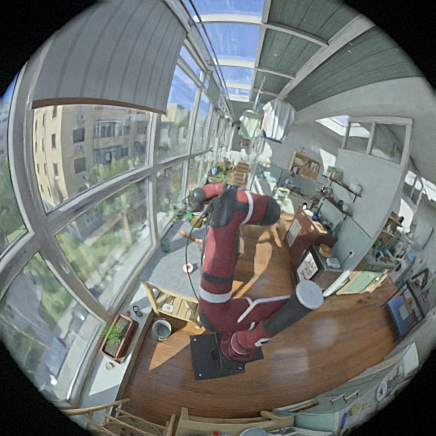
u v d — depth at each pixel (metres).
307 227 1.989
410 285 0.750
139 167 1.028
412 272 1.310
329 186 1.953
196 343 1.028
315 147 3.294
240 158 7.378
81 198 0.522
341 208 1.558
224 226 0.372
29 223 0.212
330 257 1.524
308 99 1.788
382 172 0.885
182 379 0.687
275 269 2.088
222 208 0.381
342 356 0.781
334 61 0.501
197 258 1.041
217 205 0.397
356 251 1.223
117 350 0.590
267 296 1.648
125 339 0.712
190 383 0.667
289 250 2.406
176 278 0.854
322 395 0.357
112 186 0.749
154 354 0.833
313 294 0.266
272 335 0.354
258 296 1.635
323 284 1.448
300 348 1.018
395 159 1.316
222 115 3.645
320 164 3.395
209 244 0.399
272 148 3.576
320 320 1.324
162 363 0.779
